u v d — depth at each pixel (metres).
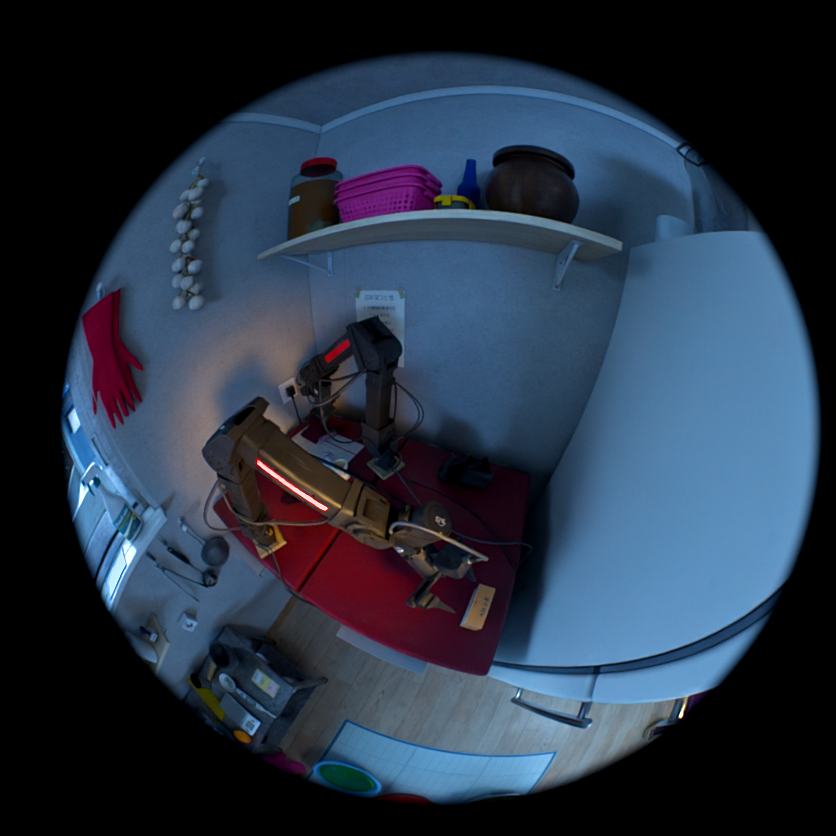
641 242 0.313
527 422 0.762
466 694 0.658
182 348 0.340
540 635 0.341
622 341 0.402
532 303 0.547
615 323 0.444
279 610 0.854
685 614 0.076
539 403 0.707
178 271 0.222
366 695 0.602
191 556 0.399
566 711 0.441
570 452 0.651
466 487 0.682
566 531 0.486
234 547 0.428
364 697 0.588
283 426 0.835
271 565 0.411
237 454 0.234
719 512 0.094
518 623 0.491
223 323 0.452
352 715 0.463
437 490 0.669
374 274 0.637
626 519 0.266
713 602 0.050
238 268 0.414
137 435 0.232
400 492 0.653
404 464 0.729
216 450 0.204
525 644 0.375
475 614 0.347
